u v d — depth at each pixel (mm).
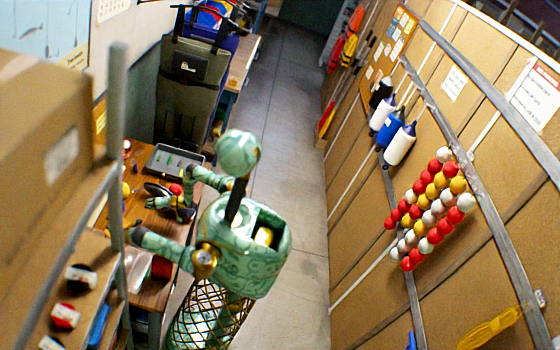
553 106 1014
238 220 1159
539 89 1101
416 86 2055
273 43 6385
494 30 1460
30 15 714
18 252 423
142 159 1843
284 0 7322
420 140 1972
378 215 2231
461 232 1374
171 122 2125
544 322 798
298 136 4170
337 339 2178
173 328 1678
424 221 1546
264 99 4574
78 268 800
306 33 7682
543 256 906
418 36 2356
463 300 1214
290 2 7346
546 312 814
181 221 1634
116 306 1106
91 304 775
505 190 1181
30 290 423
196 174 1371
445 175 1501
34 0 704
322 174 3762
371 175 2544
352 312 2119
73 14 935
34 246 474
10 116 391
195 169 1378
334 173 3449
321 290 2610
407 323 1519
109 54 540
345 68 4224
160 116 2093
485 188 1303
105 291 831
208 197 2941
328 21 7583
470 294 1188
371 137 2763
